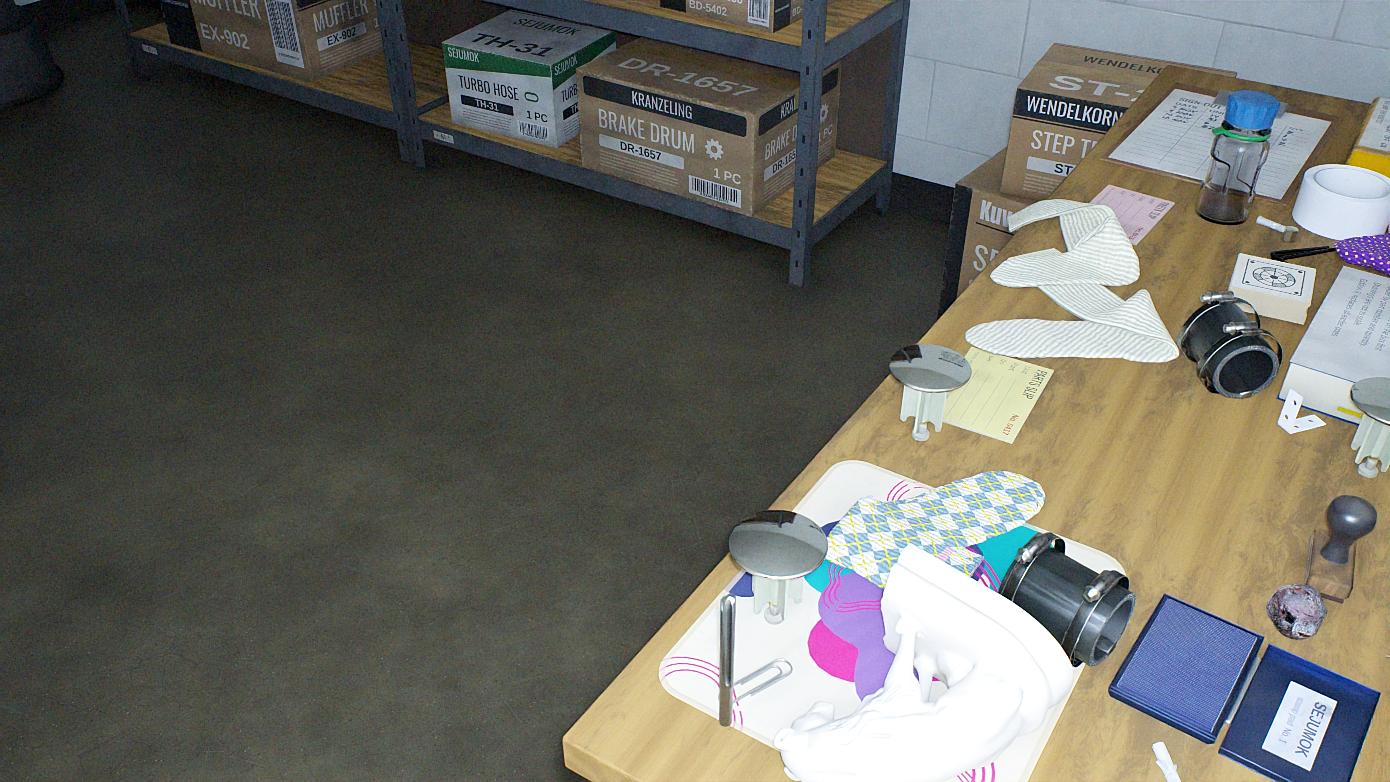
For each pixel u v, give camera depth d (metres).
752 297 2.700
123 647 1.849
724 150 2.668
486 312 2.650
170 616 1.902
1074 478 0.999
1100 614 0.796
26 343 2.551
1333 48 2.318
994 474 0.997
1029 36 2.637
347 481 2.174
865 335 2.570
